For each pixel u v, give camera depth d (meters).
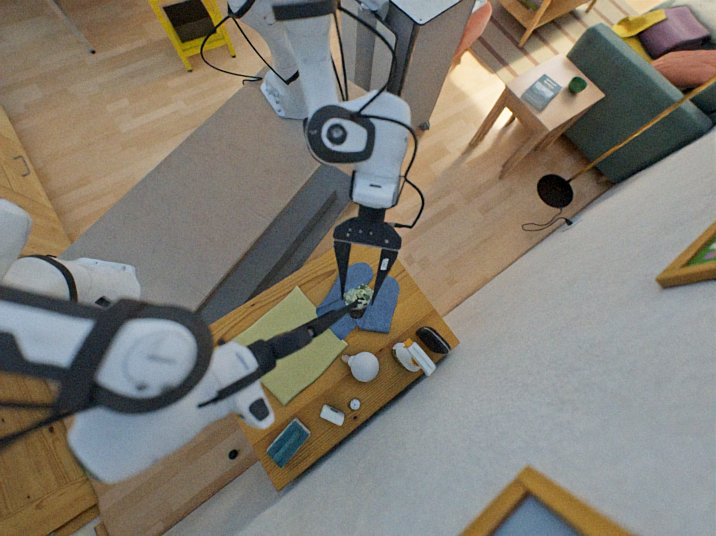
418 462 0.459
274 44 0.760
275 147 0.959
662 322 0.382
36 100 1.817
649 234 0.708
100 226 0.829
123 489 1.313
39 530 1.049
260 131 0.971
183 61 1.910
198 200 0.880
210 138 0.944
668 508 0.201
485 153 2.050
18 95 1.814
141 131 1.829
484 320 0.991
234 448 1.400
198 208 0.873
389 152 0.460
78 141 1.767
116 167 1.744
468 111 2.144
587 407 0.334
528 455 0.326
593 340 0.450
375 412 0.785
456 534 0.294
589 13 2.599
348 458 0.664
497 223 1.899
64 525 1.137
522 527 0.240
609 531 0.192
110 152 1.768
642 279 0.525
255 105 0.998
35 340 0.207
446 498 0.348
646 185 1.282
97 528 1.237
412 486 0.413
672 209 0.765
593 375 0.376
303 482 0.713
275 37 0.740
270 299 0.837
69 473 1.247
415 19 1.116
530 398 0.420
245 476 1.231
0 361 0.197
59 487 1.184
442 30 1.281
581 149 1.999
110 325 0.230
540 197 1.982
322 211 1.516
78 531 1.179
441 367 0.828
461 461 0.393
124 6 2.098
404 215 1.848
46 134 1.759
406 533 0.339
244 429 0.739
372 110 0.439
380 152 0.459
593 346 0.435
